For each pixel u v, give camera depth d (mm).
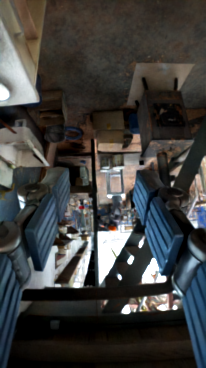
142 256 1629
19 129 1137
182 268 54
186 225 59
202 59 1319
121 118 2018
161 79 1552
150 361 1021
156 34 1133
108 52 1282
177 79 1518
